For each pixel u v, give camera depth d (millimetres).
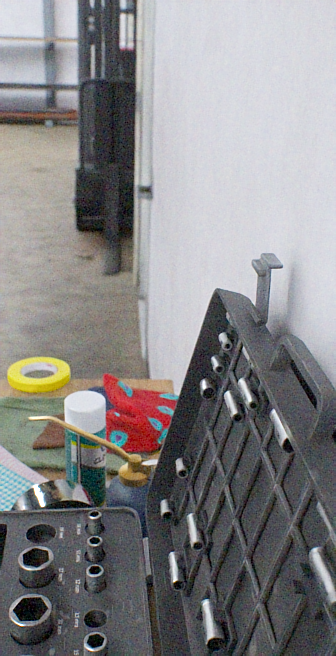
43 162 9296
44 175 8484
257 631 535
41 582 735
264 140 797
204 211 1338
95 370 3686
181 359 1796
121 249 5729
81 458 1033
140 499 972
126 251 5682
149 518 831
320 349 576
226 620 585
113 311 4465
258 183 830
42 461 1183
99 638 658
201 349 780
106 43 5428
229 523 646
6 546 794
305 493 492
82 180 5750
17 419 1330
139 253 4812
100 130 5613
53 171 8737
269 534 552
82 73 6057
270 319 763
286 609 495
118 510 857
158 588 727
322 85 573
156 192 2948
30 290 4772
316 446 464
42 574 732
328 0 557
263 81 804
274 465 572
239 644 548
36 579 732
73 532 819
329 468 441
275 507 552
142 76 4231
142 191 3201
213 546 676
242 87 938
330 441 480
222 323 769
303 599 464
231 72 1028
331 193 548
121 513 854
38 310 4440
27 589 734
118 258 5378
